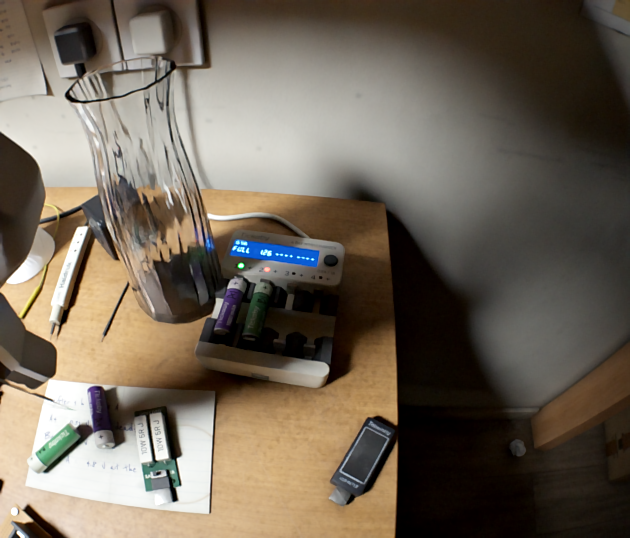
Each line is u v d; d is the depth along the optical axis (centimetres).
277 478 24.8
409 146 38.4
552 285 52.7
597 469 86.5
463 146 37.2
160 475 23.9
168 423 26.8
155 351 30.8
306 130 38.6
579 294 53.5
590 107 29.6
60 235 39.2
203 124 39.0
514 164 37.6
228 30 30.3
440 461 93.7
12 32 29.1
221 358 27.7
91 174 45.6
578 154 34.4
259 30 30.2
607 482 83.3
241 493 24.1
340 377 29.7
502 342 67.5
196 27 29.4
